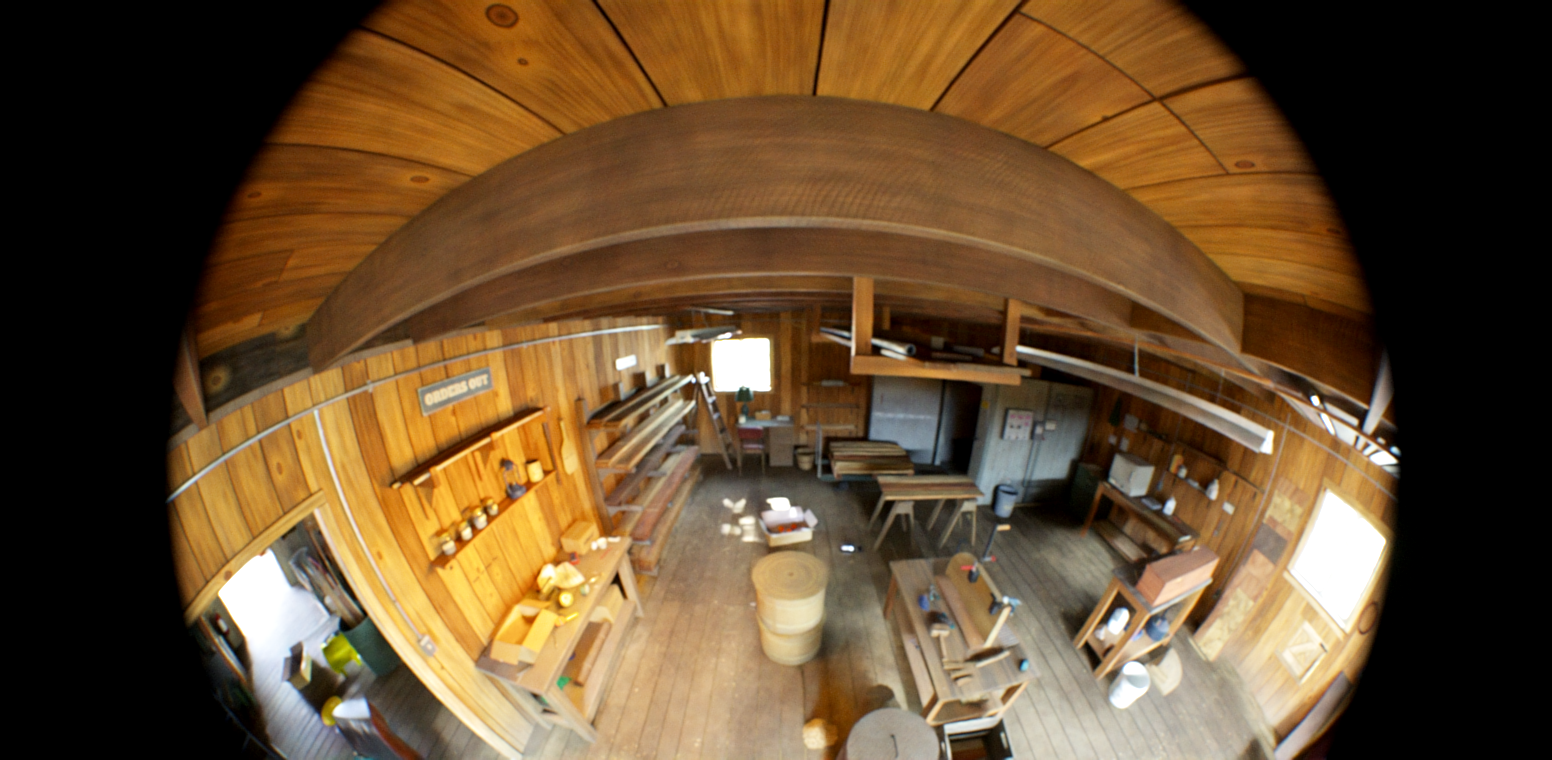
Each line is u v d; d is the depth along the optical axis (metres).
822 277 1.506
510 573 1.811
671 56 0.210
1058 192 0.354
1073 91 0.150
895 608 2.753
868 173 0.384
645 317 4.116
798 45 0.209
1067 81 0.138
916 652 2.299
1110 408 3.625
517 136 0.279
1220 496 1.712
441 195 0.329
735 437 6.459
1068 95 0.163
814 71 0.264
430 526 1.181
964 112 0.302
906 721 1.339
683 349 5.785
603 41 0.149
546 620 1.581
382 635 1.517
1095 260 0.398
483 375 1.565
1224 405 1.616
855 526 4.281
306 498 0.442
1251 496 1.255
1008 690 1.723
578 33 0.121
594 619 2.472
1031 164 0.340
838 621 2.871
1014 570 3.276
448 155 0.228
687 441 5.838
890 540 3.978
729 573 3.487
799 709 2.080
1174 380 2.359
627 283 0.981
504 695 1.473
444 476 1.304
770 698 2.169
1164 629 1.663
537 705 1.616
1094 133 0.211
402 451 1.008
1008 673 1.581
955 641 1.888
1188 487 2.222
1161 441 2.559
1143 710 1.307
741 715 2.029
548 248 0.421
